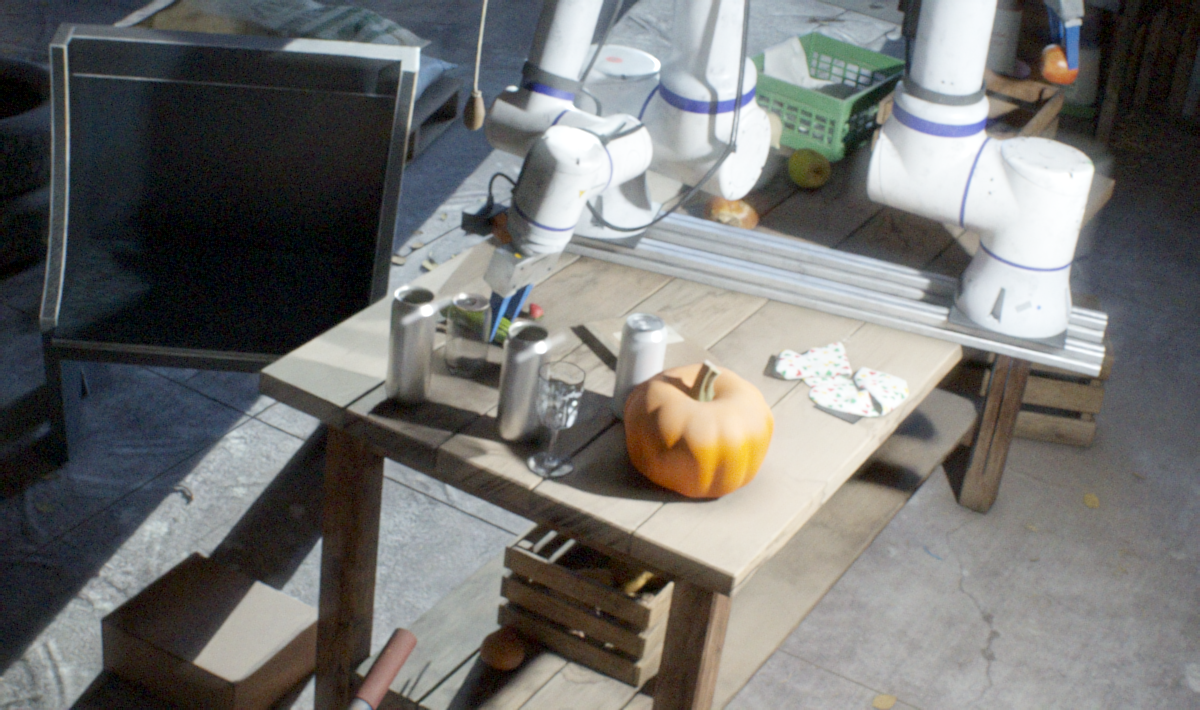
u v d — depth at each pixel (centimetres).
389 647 264.3
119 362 385.5
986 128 397.8
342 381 284.7
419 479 406.7
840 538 364.4
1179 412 471.6
